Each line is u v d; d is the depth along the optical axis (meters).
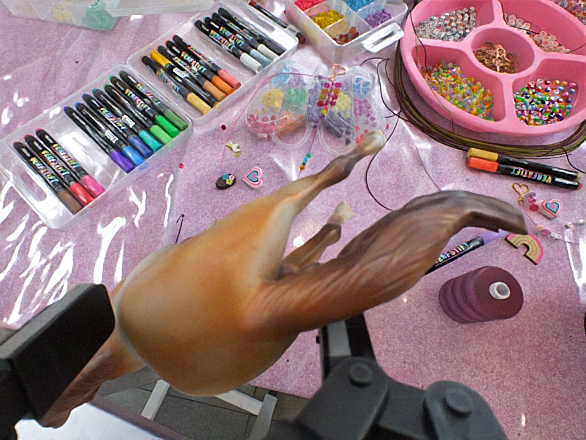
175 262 0.088
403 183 0.409
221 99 0.441
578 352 0.339
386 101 0.457
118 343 0.126
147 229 0.379
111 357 0.130
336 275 0.079
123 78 0.447
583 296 0.361
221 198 0.396
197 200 0.394
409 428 0.063
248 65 0.464
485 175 0.416
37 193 0.393
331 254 0.372
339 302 0.075
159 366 0.093
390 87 0.467
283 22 0.494
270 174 0.410
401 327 0.344
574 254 0.379
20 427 0.387
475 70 0.450
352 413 0.061
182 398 0.976
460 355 0.336
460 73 0.466
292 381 0.323
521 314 0.352
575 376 0.331
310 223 0.386
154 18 0.508
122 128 0.414
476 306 0.290
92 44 0.484
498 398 0.322
